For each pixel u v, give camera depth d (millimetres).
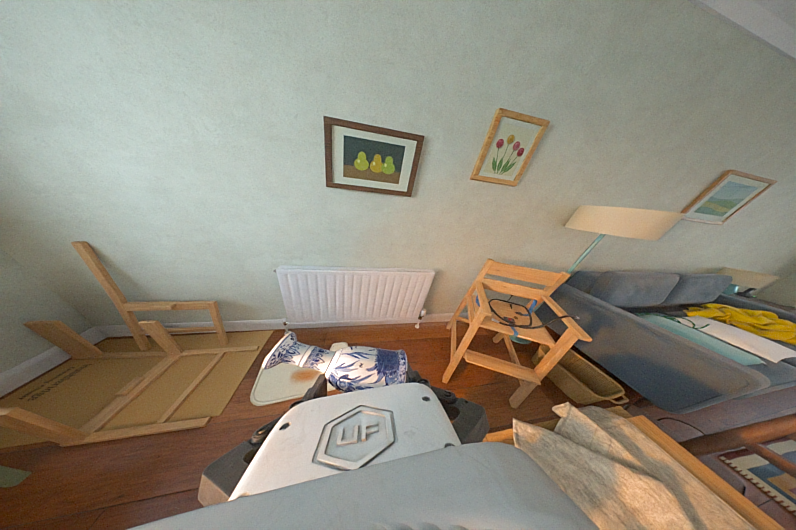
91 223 714
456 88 659
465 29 578
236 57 535
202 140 627
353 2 512
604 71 702
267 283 1013
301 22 517
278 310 1144
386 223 921
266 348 1073
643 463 313
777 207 1374
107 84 525
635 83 743
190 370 902
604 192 1032
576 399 965
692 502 275
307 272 920
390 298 1141
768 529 261
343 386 155
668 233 1339
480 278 1042
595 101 757
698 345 846
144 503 534
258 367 959
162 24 482
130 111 562
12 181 609
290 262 960
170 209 730
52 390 763
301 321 1126
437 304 1376
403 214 908
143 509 525
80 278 829
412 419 92
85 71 505
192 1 470
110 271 833
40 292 808
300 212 820
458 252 1112
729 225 1405
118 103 548
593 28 626
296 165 714
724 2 628
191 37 502
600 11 605
